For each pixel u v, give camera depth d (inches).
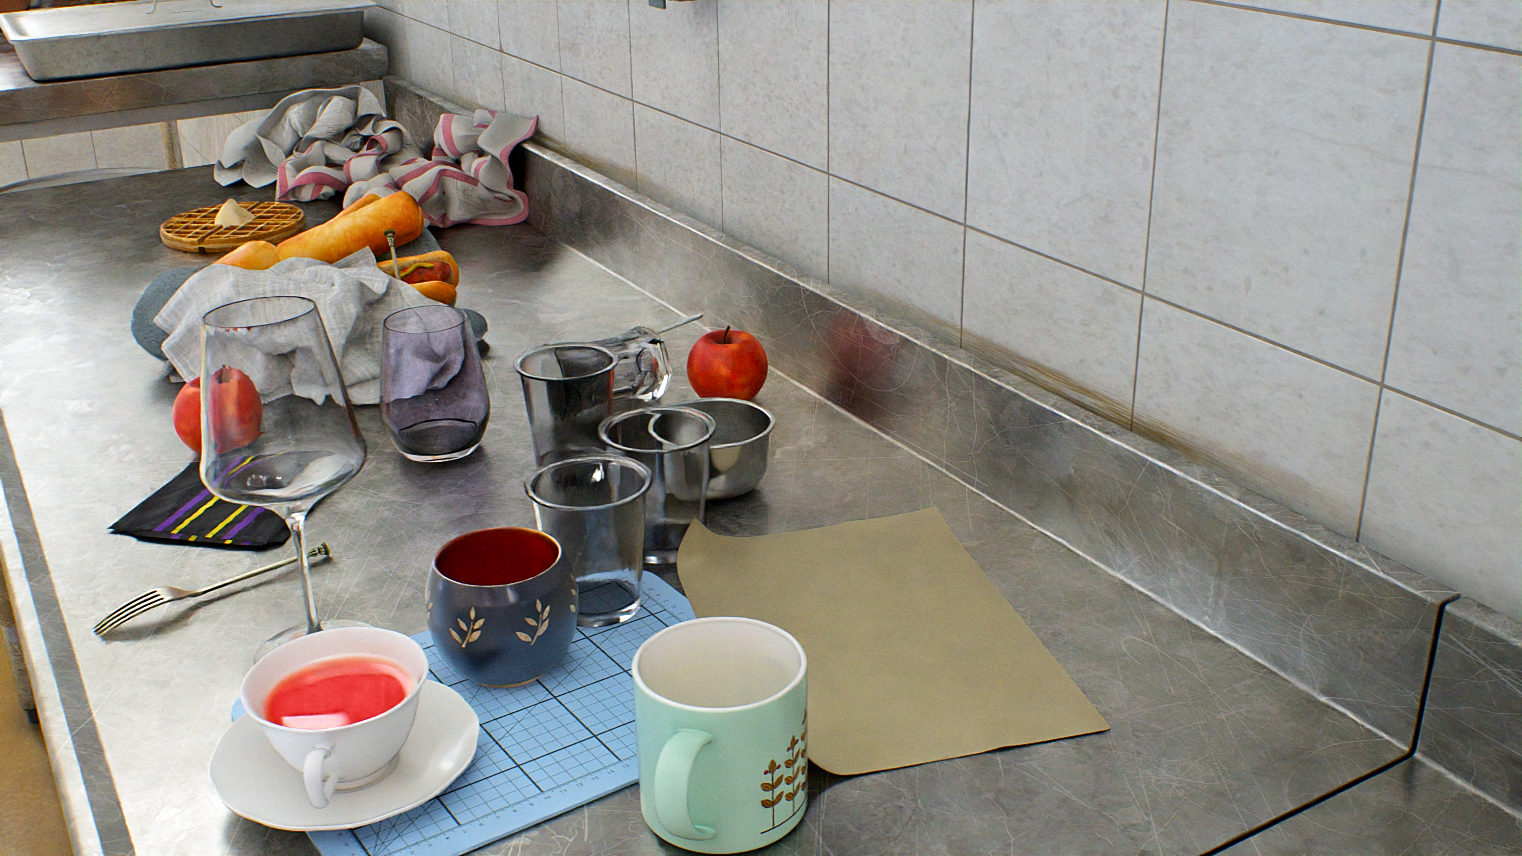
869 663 37.66
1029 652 38.00
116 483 47.92
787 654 32.15
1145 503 39.97
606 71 67.22
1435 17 31.14
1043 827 31.74
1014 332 45.86
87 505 46.47
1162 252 39.64
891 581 41.37
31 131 84.60
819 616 39.75
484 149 74.29
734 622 32.70
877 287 51.92
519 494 46.85
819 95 52.46
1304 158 34.91
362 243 59.44
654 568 42.38
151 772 33.80
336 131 81.02
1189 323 39.34
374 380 55.03
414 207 59.96
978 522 44.72
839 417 52.11
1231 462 39.09
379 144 81.34
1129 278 40.96
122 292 66.07
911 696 36.31
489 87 80.51
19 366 57.79
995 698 36.13
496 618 34.98
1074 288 43.01
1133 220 40.33
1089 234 41.97
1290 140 35.15
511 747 34.41
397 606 40.59
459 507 46.06
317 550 42.94
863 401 51.28
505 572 38.40
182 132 169.83
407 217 59.73
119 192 82.51
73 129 85.72
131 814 32.41
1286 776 33.18
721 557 42.81
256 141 83.77
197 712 36.01
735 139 58.41
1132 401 41.96
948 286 48.31
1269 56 35.13
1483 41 30.25
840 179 52.53
